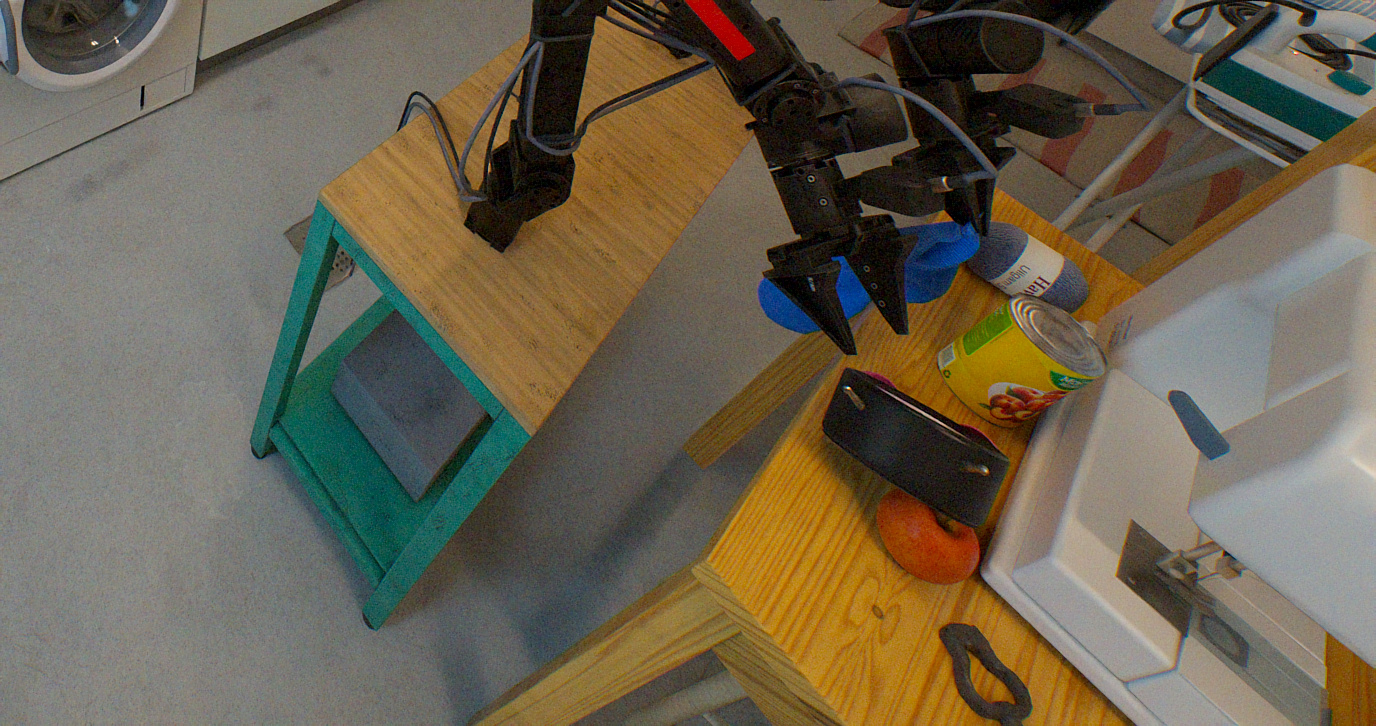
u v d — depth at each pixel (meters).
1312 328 0.548
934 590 0.622
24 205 1.632
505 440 0.767
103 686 1.074
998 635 0.603
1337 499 0.457
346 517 1.144
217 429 1.349
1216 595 0.573
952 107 0.735
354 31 2.207
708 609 0.650
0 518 1.206
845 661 0.577
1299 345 0.546
